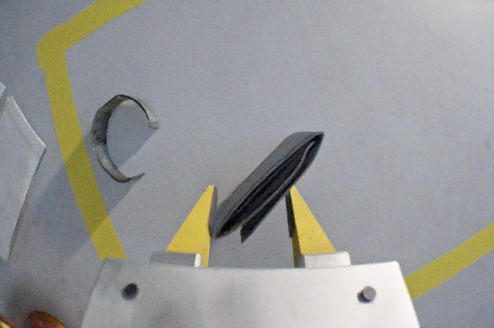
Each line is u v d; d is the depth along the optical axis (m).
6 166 0.258
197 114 0.248
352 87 0.238
